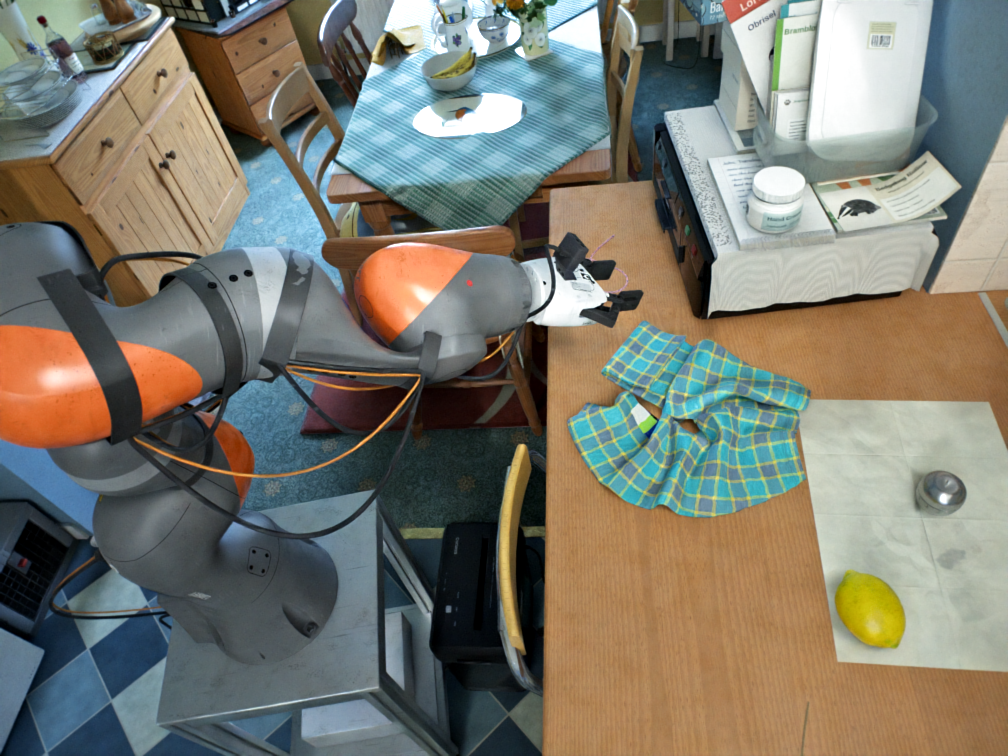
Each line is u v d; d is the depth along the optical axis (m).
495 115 2.080
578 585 0.964
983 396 1.062
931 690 0.813
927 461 1.006
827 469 1.022
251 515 1.106
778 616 0.897
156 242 2.656
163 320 0.589
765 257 1.113
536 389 2.352
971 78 1.028
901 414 1.063
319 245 3.062
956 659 0.831
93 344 0.550
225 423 0.952
